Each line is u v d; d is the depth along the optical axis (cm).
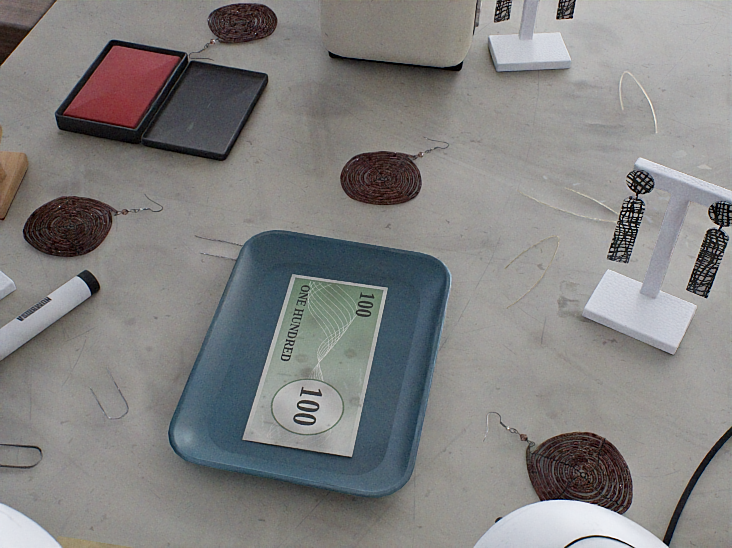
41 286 71.4
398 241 75.0
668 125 84.7
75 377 66.1
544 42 91.0
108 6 95.2
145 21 93.6
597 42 92.6
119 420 63.9
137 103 83.2
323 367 66.5
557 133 83.8
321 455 62.0
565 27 94.2
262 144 82.2
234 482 61.1
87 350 67.6
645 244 75.3
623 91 87.8
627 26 94.4
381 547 58.4
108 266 72.8
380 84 87.8
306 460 61.7
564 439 63.3
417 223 76.3
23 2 96.1
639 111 85.9
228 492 60.6
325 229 75.7
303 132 83.3
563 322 70.0
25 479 61.0
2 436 63.0
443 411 64.8
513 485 61.3
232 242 74.5
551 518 28.7
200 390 64.5
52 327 68.9
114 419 63.9
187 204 77.3
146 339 68.4
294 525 59.2
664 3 97.2
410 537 58.8
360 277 72.0
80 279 69.7
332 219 76.5
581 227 76.4
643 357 68.1
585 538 27.8
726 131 84.3
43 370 66.5
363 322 69.1
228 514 59.6
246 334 68.3
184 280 72.0
